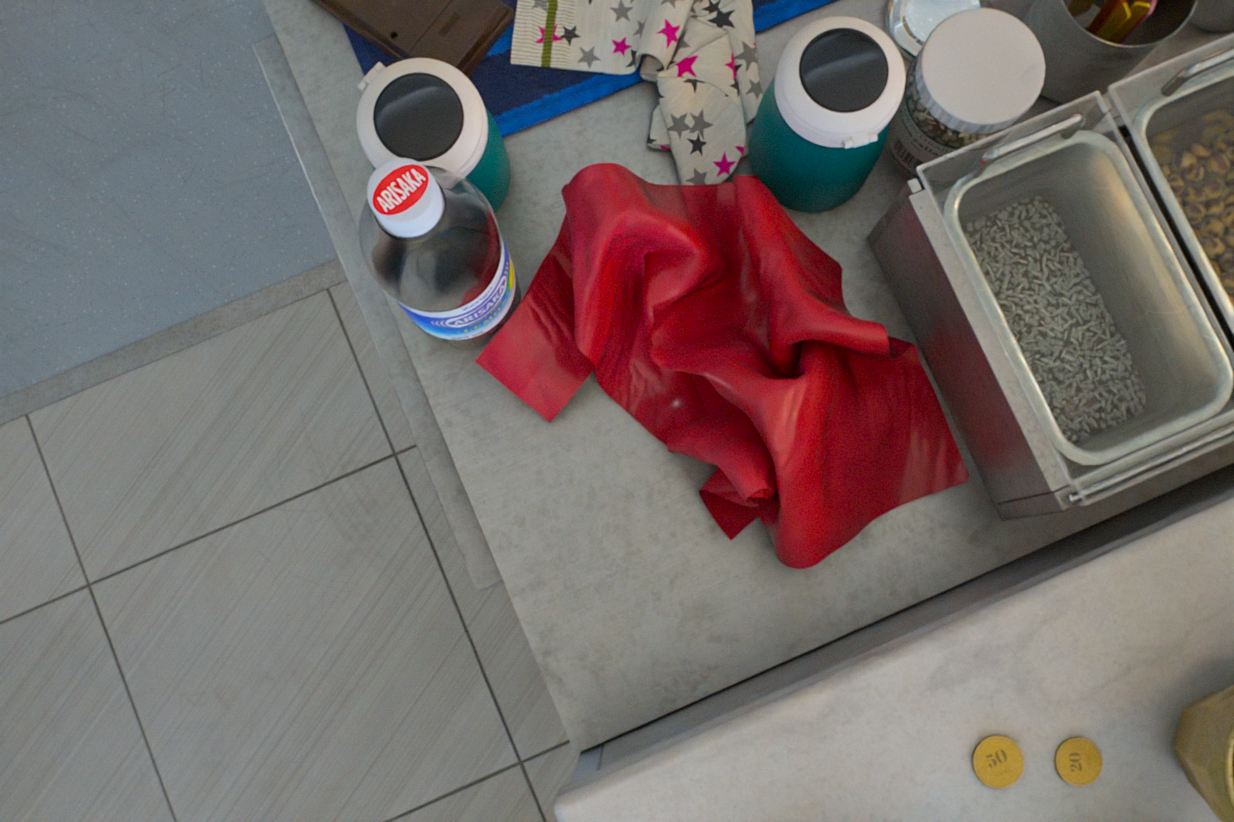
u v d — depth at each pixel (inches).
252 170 67.53
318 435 65.42
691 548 29.20
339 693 63.47
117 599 64.25
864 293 30.06
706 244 28.25
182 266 66.79
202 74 68.35
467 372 29.85
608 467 29.49
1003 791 22.28
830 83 25.25
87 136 67.89
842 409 28.15
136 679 63.65
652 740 25.77
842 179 27.86
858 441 28.45
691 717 26.71
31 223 67.20
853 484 28.26
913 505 29.31
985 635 22.68
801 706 22.52
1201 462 29.40
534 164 30.59
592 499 29.39
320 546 64.56
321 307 66.43
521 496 29.41
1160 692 22.50
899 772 22.34
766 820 22.23
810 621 28.94
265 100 68.11
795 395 26.03
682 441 27.46
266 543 64.60
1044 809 22.22
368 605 64.10
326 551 64.52
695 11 30.85
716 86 30.10
